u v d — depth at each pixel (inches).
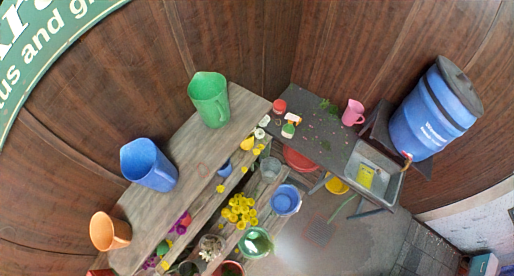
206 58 22.05
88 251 15.81
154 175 16.07
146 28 12.41
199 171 22.20
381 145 46.34
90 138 12.73
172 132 24.43
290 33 37.70
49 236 8.59
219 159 23.01
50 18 3.55
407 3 18.56
